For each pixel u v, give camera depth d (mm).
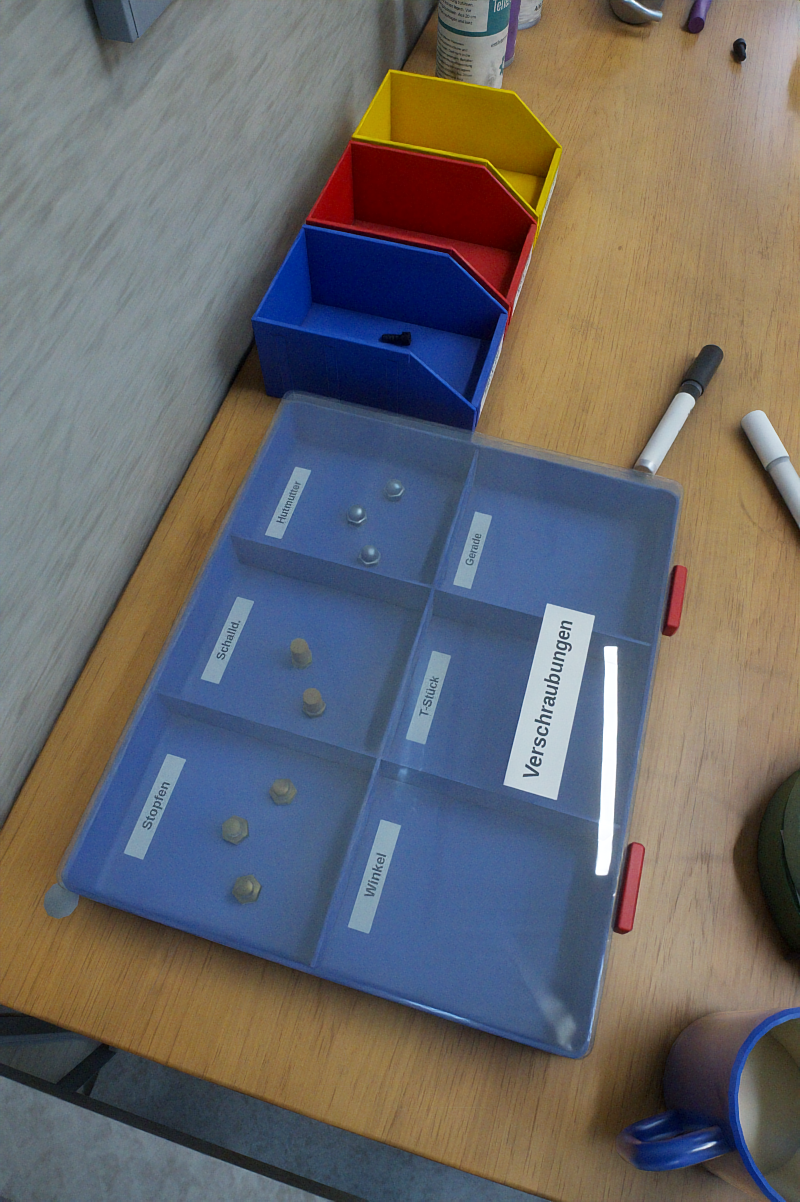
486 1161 375
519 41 830
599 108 774
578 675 433
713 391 602
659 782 462
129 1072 699
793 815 411
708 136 755
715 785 461
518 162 706
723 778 463
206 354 558
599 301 646
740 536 541
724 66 813
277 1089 388
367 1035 400
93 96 367
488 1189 661
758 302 648
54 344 390
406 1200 657
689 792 459
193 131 461
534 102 777
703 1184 371
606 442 578
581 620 449
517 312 639
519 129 680
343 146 715
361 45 689
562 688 429
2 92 312
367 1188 661
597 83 794
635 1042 399
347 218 662
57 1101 368
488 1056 396
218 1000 407
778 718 481
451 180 624
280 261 645
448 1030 401
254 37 500
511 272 652
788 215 701
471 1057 396
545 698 427
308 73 597
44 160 347
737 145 749
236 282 574
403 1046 398
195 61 442
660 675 493
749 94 790
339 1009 405
